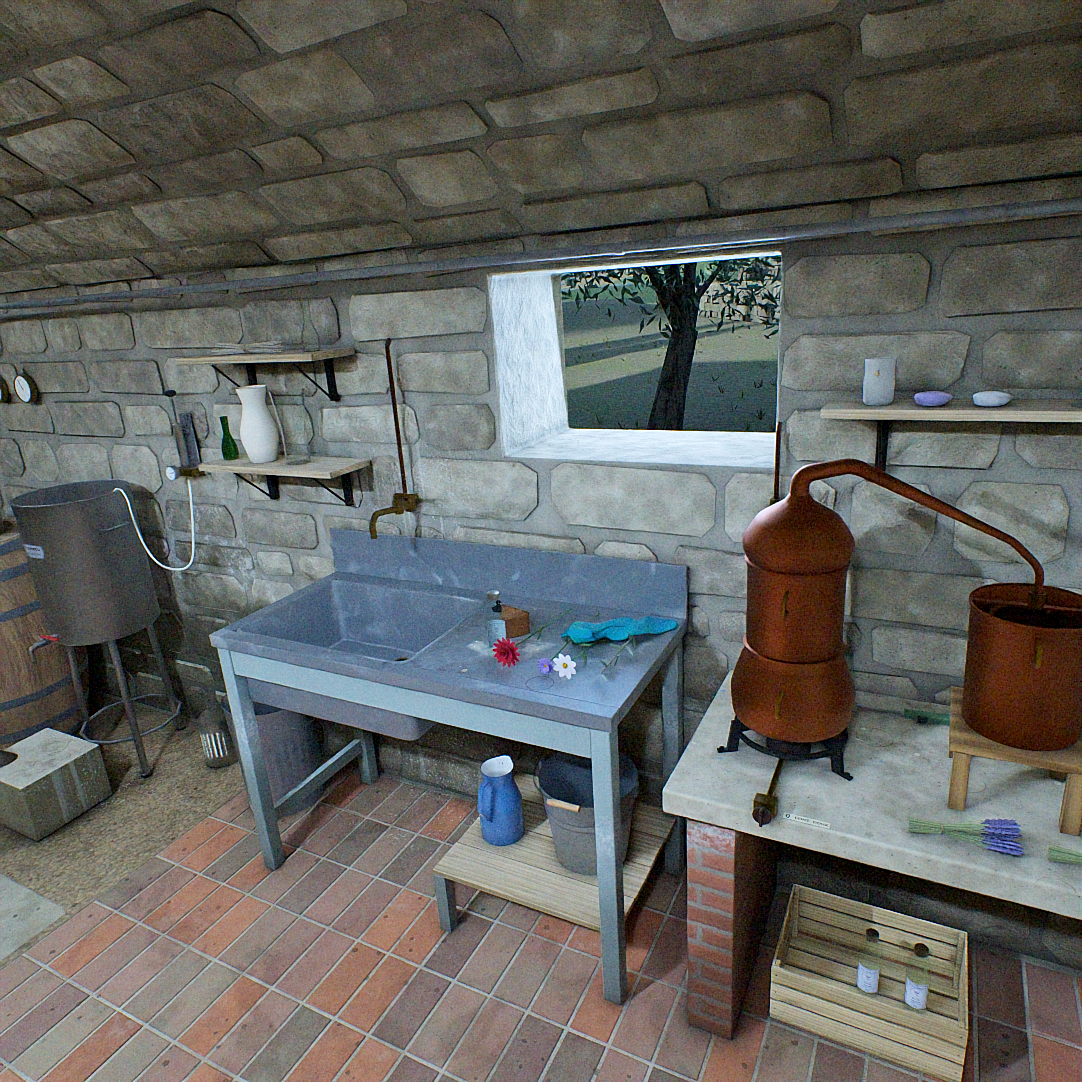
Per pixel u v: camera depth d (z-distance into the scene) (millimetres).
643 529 2176
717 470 2034
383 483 2568
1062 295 1570
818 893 2086
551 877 2137
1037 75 1331
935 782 1634
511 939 2214
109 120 1974
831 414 1688
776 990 1886
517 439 2398
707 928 1798
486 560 2436
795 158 1627
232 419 2804
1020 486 1713
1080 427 1620
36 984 2179
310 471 2421
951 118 1446
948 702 1928
